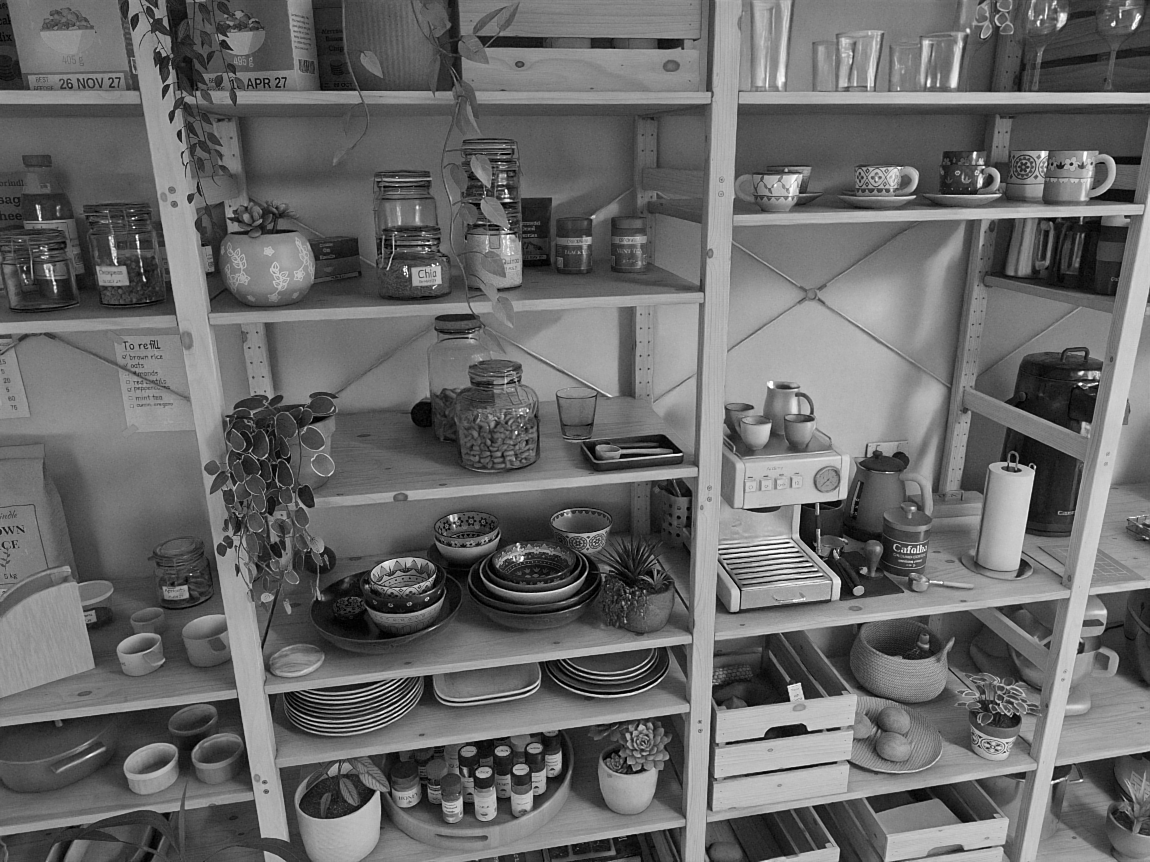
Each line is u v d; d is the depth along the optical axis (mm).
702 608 1659
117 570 1932
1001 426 2278
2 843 1754
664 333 2012
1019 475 1834
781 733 1942
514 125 1804
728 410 1782
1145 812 2171
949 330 2158
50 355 1766
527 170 1838
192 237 1277
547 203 1792
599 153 1856
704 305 1470
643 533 2112
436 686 1727
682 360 2042
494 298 1293
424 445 1696
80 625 1556
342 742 1626
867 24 1883
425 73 1307
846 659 2378
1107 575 1886
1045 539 2067
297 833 1790
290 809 1944
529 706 1725
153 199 1714
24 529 1730
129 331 1781
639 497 2080
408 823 1764
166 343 1801
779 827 2260
